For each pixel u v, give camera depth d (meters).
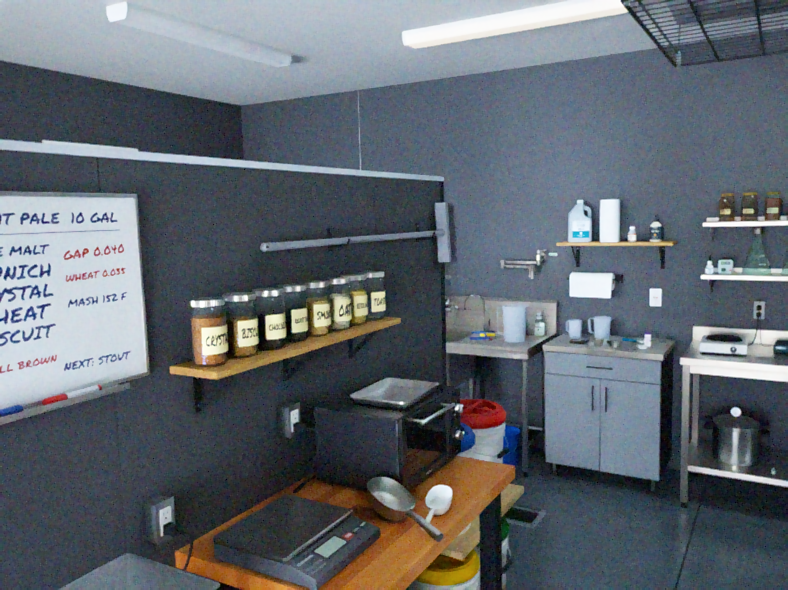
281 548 1.676
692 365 3.935
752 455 3.985
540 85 4.780
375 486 2.040
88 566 1.595
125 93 5.106
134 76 4.845
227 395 1.967
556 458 4.495
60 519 1.528
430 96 5.213
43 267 1.455
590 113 4.630
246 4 3.266
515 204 4.968
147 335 1.712
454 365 4.771
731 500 4.135
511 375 5.137
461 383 5.359
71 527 1.552
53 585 1.521
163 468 1.774
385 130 5.445
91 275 1.555
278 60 4.164
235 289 1.979
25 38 3.813
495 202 5.044
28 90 4.469
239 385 2.009
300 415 2.271
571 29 3.867
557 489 4.337
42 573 1.497
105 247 1.584
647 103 4.444
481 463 2.381
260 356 1.865
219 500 1.956
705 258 4.375
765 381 4.286
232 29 3.690
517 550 3.575
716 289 4.364
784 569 3.356
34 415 1.464
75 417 1.548
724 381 4.402
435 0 3.271
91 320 1.559
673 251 4.465
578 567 3.396
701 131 4.305
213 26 3.626
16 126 4.408
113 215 1.599
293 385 2.232
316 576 1.601
